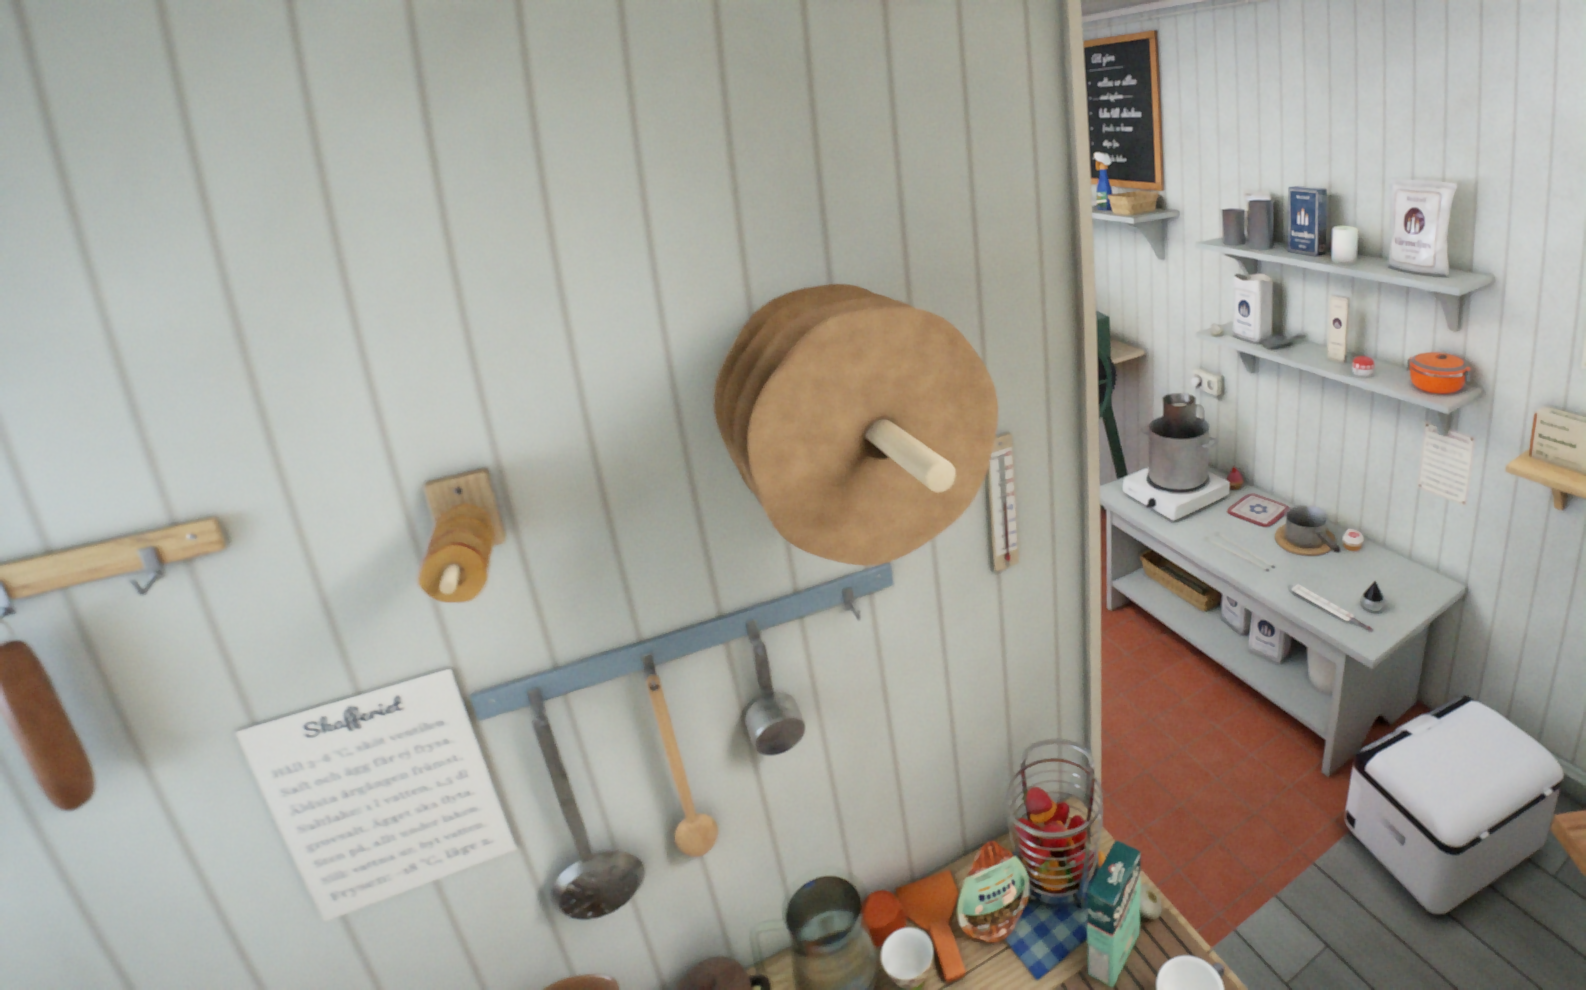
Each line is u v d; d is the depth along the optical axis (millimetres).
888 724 994
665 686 828
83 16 497
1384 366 2161
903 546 698
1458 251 1939
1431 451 2094
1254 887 1703
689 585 826
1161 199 2977
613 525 774
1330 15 2160
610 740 803
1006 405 1003
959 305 944
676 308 777
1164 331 3091
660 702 793
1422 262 1909
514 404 709
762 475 624
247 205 573
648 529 794
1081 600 1134
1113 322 3380
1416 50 1943
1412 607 1978
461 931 744
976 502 1004
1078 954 935
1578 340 1689
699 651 843
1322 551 2287
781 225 819
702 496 819
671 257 766
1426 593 2027
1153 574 2826
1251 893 1689
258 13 555
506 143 671
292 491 618
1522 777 1587
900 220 888
